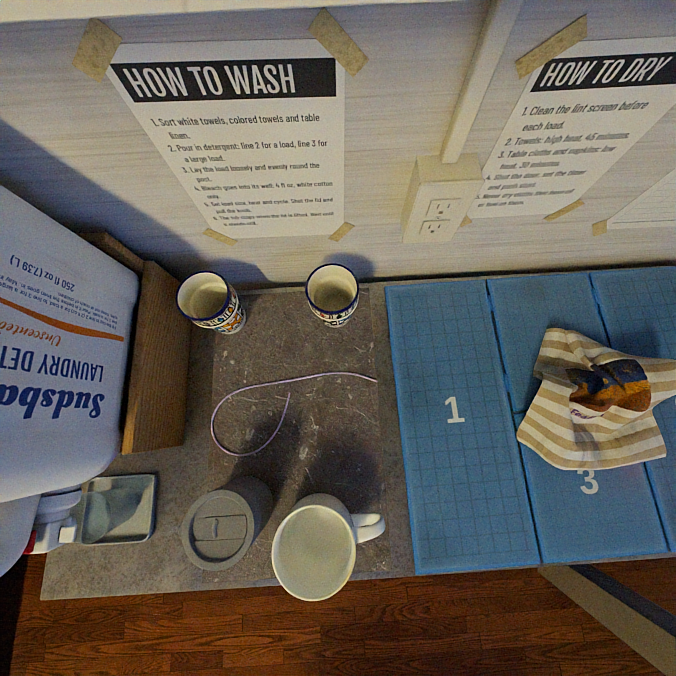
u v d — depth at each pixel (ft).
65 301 1.128
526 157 1.139
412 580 4.074
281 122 0.952
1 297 0.920
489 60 0.778
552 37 0.769
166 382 1.593
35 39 0.719
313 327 1.888
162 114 0.906
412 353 1.816
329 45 0.761
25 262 0.996
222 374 1.818
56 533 1.215
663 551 1.546
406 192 1.290
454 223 1.301
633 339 1.828
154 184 1.168
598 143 1.095
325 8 0.692
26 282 0.995
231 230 1.464
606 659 3.837
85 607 4.022
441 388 1.762
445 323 1.861
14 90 0.823
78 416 1.150
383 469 1.680
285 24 0.721
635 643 2.684
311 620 3.969
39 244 1.034
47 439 1.018
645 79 0.884
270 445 1.715
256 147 1.033
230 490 1.295
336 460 1.693
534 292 1.909
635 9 0.727
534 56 0.809
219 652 3.889
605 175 1.258
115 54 0.754
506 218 1.506
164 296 1.619
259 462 1.693
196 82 0.827
